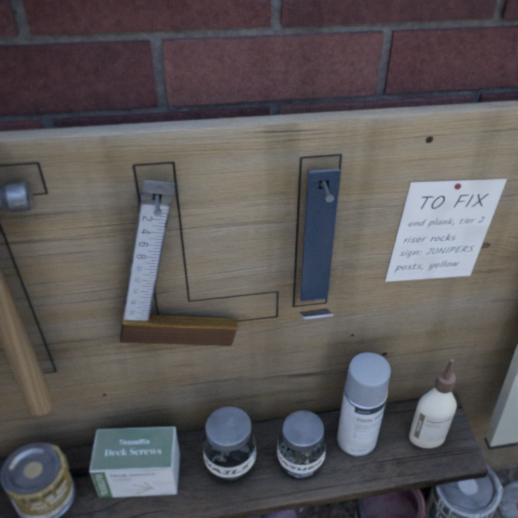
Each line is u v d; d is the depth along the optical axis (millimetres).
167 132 618
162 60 625
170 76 630
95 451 861
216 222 705
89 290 738
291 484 921
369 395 851
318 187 673
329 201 653
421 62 674
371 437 927
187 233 708
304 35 632
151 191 636
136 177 645
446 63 681
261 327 840
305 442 871
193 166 650
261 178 676
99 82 622
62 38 592
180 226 699
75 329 776
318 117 646
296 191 697
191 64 626
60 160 616
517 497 1250
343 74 665
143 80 629
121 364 837
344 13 623
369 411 874
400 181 716
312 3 610
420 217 758
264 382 925
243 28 619
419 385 1009
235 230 718
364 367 854
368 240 769
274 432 975
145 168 640
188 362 861
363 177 702
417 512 1097
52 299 736
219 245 729
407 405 1021
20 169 614
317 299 793
